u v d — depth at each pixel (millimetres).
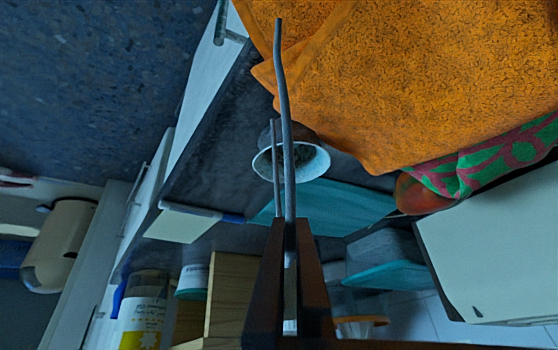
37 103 1366
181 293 673
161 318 687
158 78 1277
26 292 2782
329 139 293
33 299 2775
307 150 326
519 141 250
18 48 1143
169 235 567
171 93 1348
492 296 409
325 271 731
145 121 1488
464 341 614
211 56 617
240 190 441
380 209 506
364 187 445
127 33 1106
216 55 559
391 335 754
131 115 1450
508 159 265
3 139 1557
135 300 678
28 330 2642
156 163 1219
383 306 800
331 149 368
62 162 1737
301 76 240
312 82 240
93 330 1341
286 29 223
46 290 1786
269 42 233
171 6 1032
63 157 1699
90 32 1099
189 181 415
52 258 1792
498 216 425
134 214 1408
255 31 229
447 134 221
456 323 637
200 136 341
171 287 901
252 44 253
